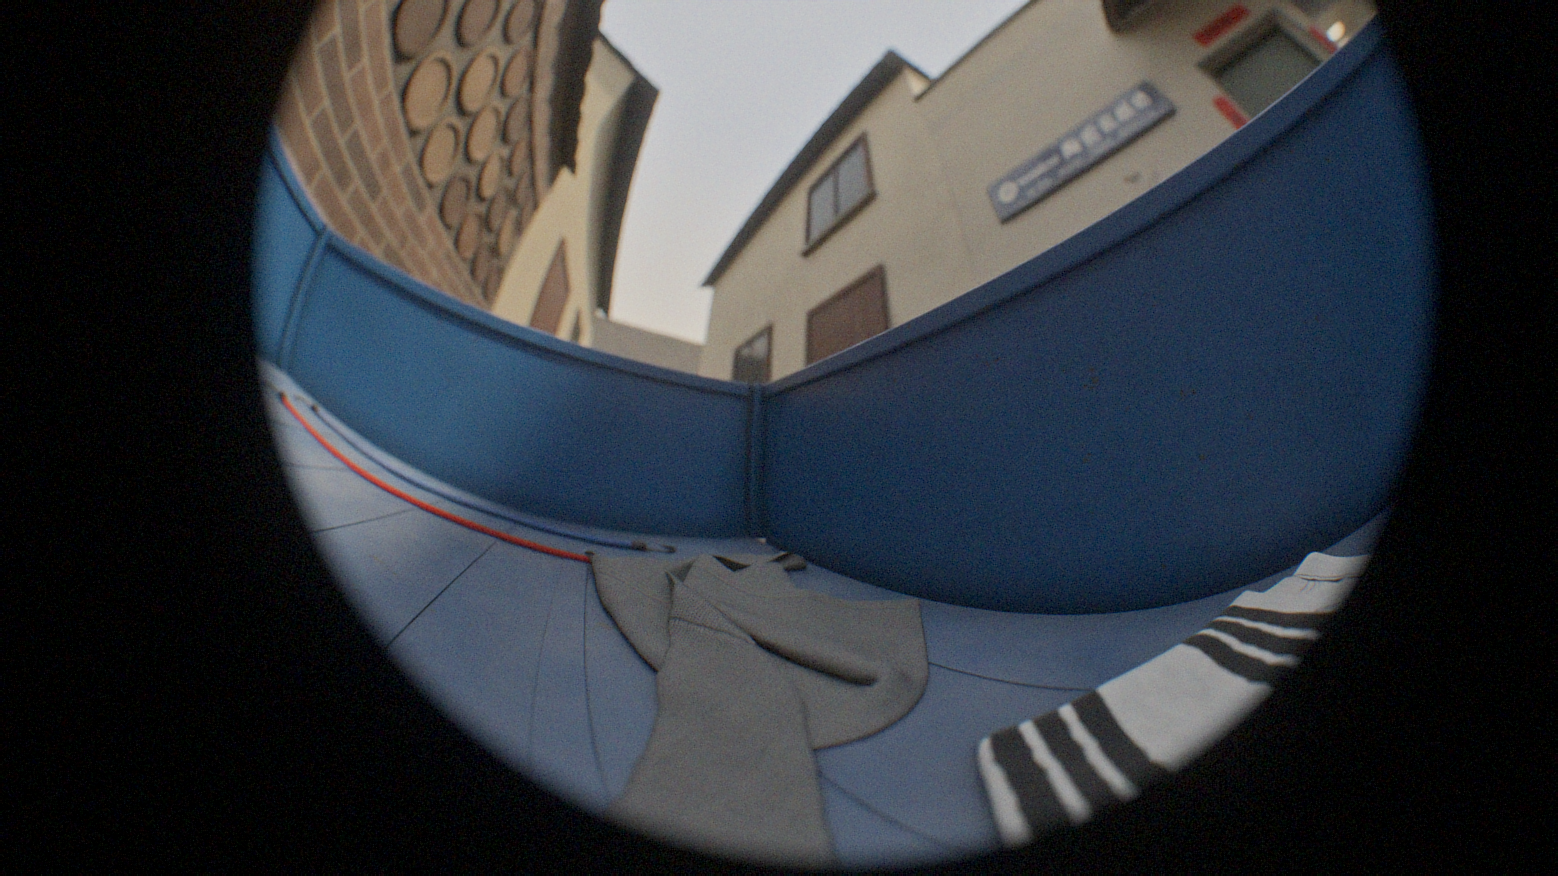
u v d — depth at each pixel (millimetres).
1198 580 59
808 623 135
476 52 439
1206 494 85
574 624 78
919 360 301
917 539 229
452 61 346
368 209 207
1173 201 147
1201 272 128
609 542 239
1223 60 803
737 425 496
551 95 1092
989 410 228
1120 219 179
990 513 193
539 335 346
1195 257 133
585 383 372
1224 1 648
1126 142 1315
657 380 446
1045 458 179
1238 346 98
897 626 142
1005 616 131
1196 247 133
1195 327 125
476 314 284
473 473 200
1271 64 525
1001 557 169
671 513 364
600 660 59
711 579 187
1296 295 68
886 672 79
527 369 320
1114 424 151
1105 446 150
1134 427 140
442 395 208
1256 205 97
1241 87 745
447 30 269
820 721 51
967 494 214
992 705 51
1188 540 80
